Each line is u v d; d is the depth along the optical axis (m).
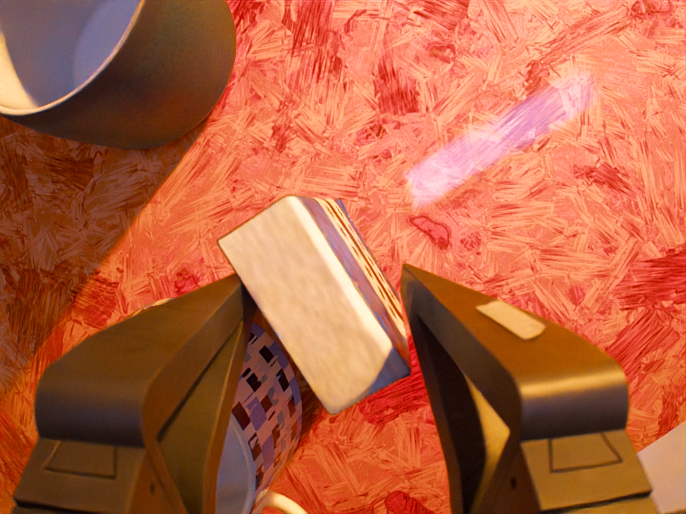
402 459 0.241
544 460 0.069
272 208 0.123
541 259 0.225
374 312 0.125
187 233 0.236
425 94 0.221
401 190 0.227
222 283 0.124
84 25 0.217
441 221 0.227
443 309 0.107
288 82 0.225
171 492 0.080
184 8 0.154
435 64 0.219
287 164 0.229
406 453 0.240
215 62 0.193
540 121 0.218
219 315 0.107
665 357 0.225
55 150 0.238
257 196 0.232
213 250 0.236
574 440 0.071
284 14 0.222
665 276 0.221
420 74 0.220
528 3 0.212
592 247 0.222
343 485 0.245
